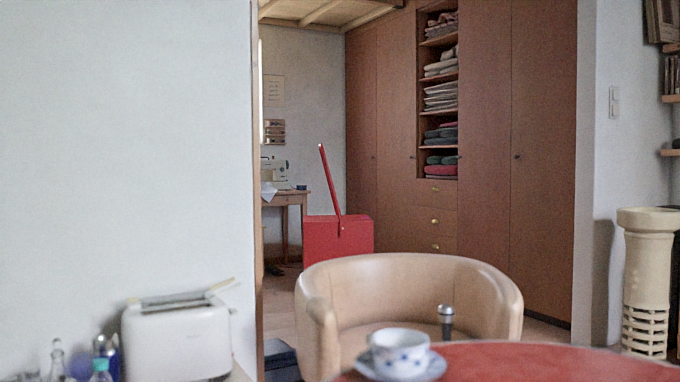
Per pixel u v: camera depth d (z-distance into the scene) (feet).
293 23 15.668
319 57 16.297
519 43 10.224
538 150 9.910
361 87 15.846
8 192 3.925
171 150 4.511
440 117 13.726
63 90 4.075
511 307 4.396
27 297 4.023
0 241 3.915
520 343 3.104
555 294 9.662
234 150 4.787
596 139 8.354
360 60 15.840
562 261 9.499
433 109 12.983
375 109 15.168
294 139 16.026
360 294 6.003
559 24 9.358
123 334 3.961
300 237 16.298
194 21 4.547
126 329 3.925
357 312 5.984
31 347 4.052
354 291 5.963
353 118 16.362
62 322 4.154
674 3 8.953
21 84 3.930
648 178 9.145
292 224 16.141
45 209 4.056
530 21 9.952
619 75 8.576
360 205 16.162
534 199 10.041
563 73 9.329
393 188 14.469
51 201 4.074
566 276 9.429
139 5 4.318
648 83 9.005
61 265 4.132
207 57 4.621
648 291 7.469
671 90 8.881
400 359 2.532
